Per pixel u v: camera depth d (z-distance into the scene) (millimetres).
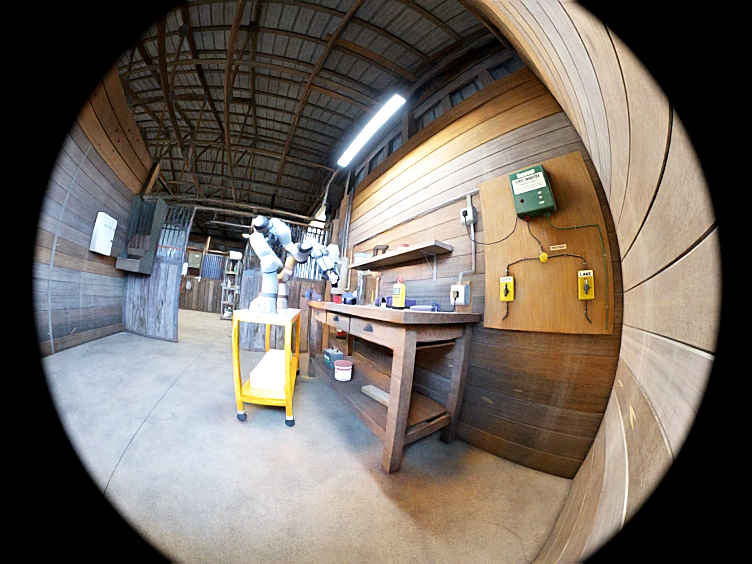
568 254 649
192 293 5202
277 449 786
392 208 2044
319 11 674
